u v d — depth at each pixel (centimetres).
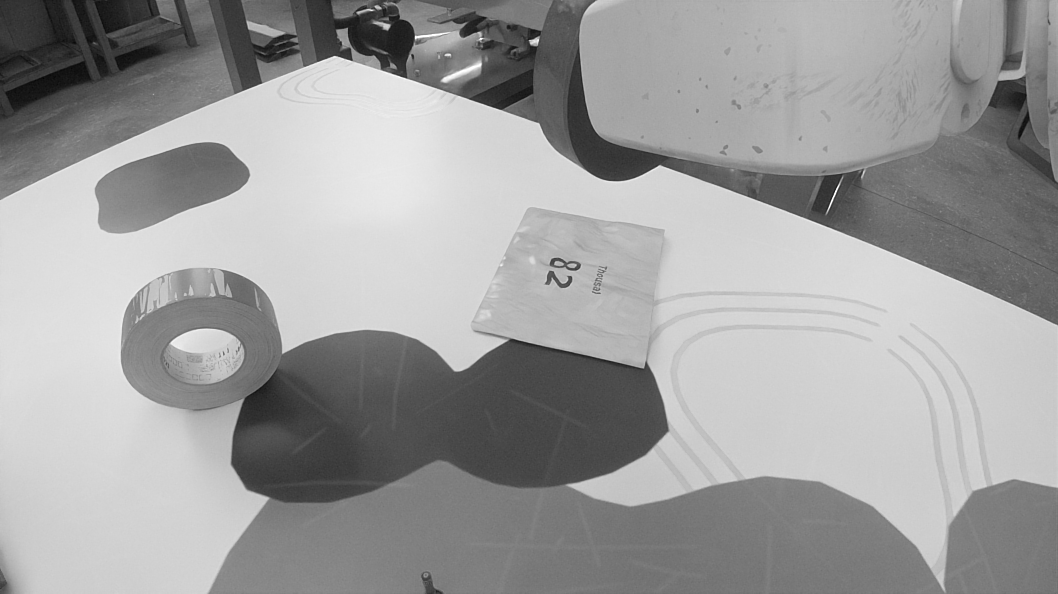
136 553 42.2
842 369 57.1
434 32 354.0
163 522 44.3
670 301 64.7
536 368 57.2
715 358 58.3
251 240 73.0
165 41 357.2
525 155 89.9
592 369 57.1
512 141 93.4
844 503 46.0
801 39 10.6
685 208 79.0
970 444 49.8
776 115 11.5
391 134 95.2
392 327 61.4
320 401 54.0
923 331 61.2
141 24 333.3
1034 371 56.4
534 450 50.2
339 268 68.8
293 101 105.7
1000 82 284.4
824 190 166.5
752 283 67.1
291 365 57.3
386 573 42.0
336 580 41.5
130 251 71.4
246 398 54.1
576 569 42.4
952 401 53.7
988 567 40.8
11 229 75.6
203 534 43.8
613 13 13.5
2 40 297.6
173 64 322.2
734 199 80.8
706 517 45.4
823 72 10.8
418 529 44.7
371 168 86.7
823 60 10.7
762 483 47.6
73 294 65.1
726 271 68.8
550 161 88.6
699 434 51.4
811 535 44.0
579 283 65.7
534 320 61.1
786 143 11.6
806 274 68.5
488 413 53.1
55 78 317.1
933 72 12.3
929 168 233.9
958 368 57.0
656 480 48.0
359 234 74.0
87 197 81.5
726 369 57.2
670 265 69.6
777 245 72.8
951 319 62.6
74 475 47.1
